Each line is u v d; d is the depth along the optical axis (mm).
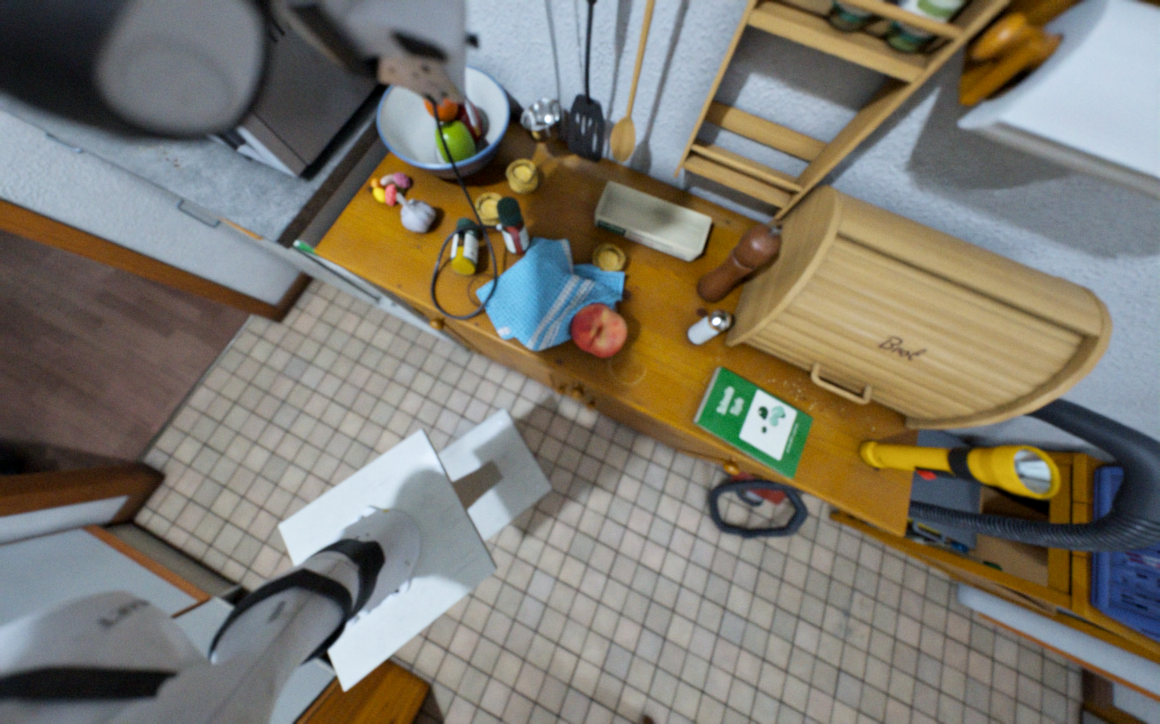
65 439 1204
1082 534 387
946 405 387
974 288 325
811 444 444
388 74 234
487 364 1332
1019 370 335
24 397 1239
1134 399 531
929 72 267
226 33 111
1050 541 416
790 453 425
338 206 531
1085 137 224
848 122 367
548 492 1209
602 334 402
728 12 329
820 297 359
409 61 207
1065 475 714
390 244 505
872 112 323
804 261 354
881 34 279
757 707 1056
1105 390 541
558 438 1263
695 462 1256
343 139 507
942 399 383
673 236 525
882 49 274
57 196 737
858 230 334
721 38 351
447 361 1330
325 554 394
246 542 1134
